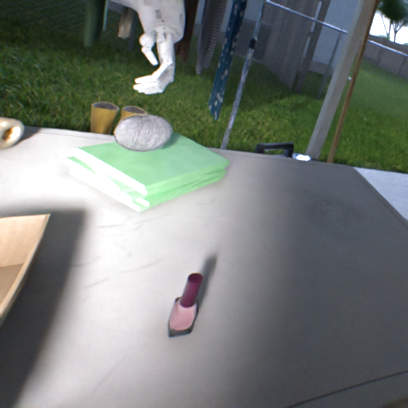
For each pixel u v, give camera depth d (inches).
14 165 26.89
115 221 24.32
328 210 35.71
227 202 30.86
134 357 17.01
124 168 26.55
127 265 21.32
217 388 16.82
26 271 16.25
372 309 24.88
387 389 19.71
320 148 118.30
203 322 19.48
